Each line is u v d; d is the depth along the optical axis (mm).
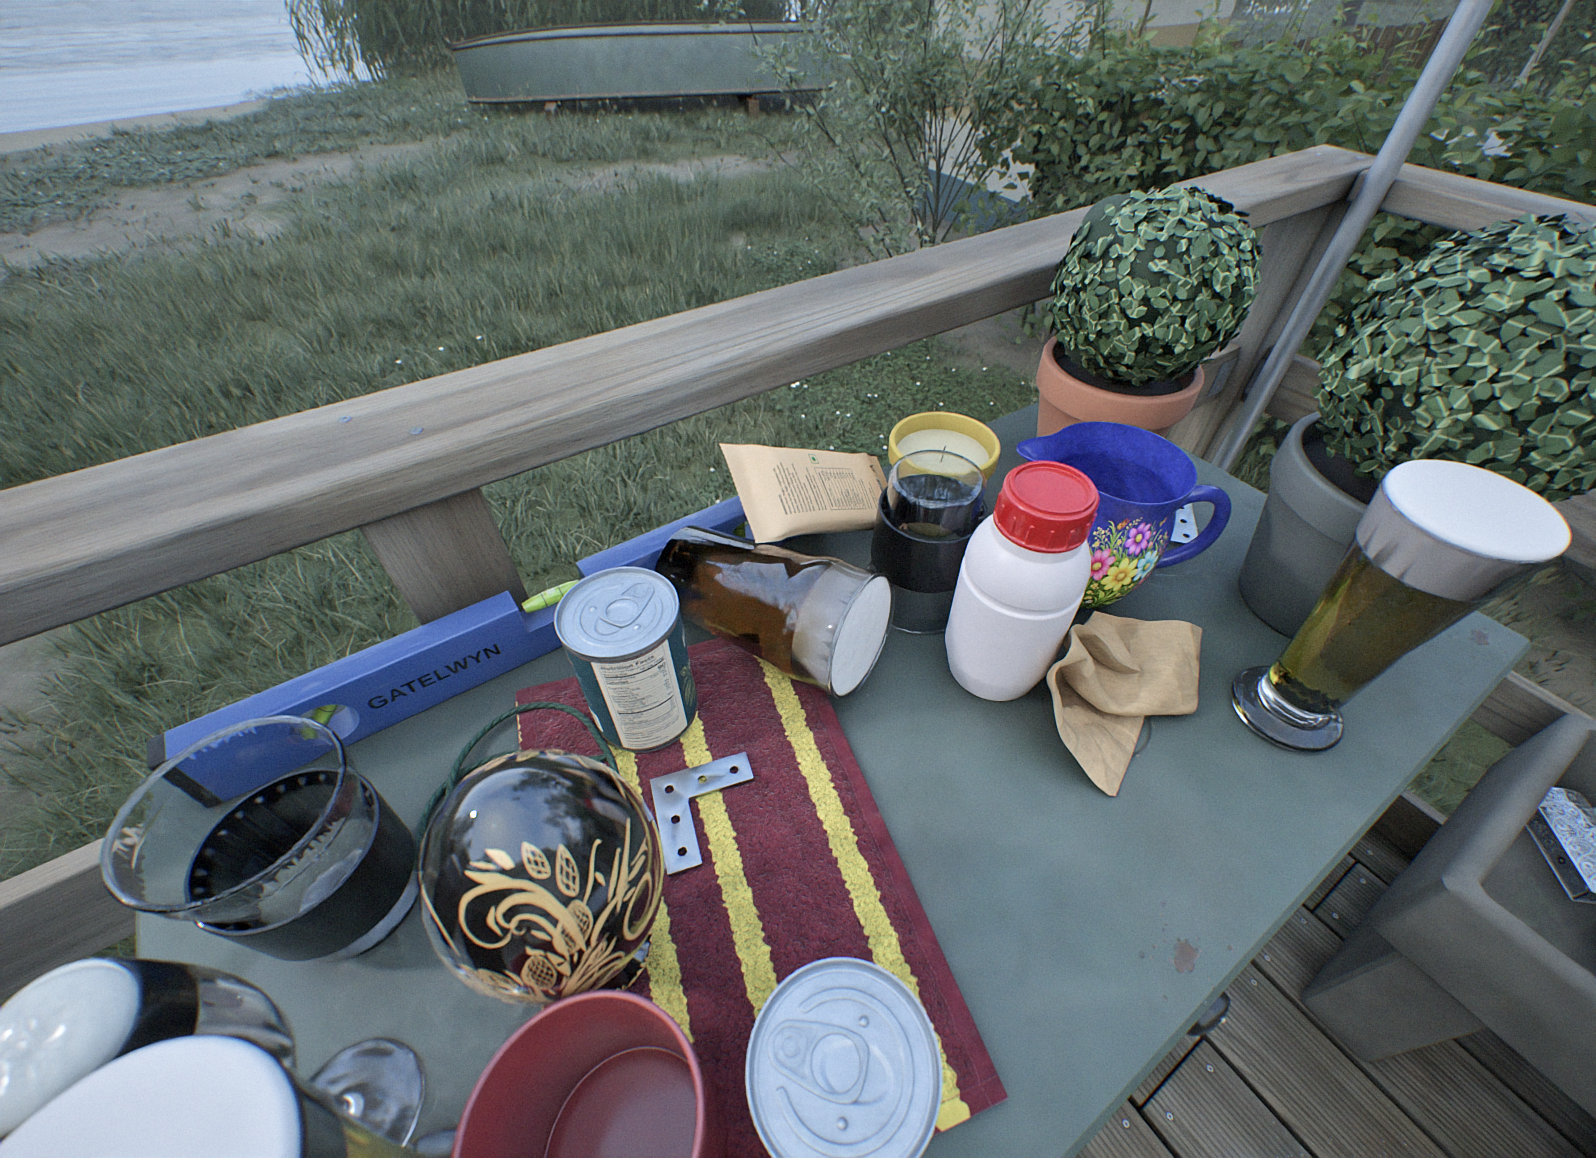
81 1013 179
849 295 534
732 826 391
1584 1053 662
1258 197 725
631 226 4532
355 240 4113
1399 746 441
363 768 418
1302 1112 898
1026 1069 317
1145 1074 318
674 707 404
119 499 346
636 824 258
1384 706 462
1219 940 357
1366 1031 909
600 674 360
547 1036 254
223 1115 157
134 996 186
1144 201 470
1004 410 2995
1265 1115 895
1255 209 725
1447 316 345
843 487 517
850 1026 240
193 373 2886
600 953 243
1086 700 457
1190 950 353
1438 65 701
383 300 3741
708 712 445
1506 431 340
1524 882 817
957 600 425
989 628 404
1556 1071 692
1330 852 391
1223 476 643
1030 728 446
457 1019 327
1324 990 941
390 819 334
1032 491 363
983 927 360
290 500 353
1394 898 783
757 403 3028
